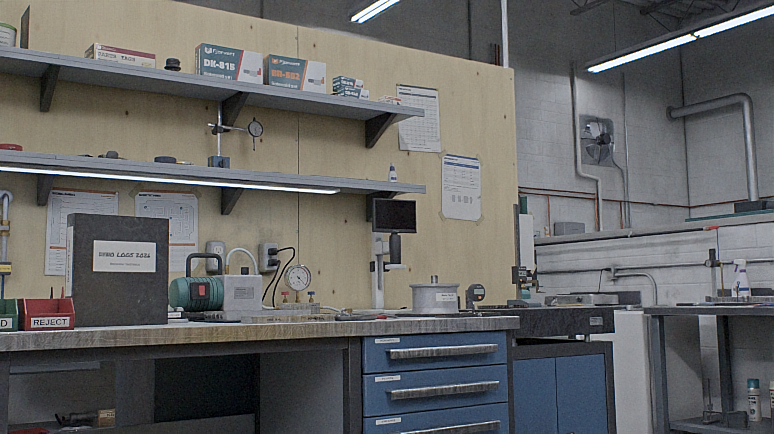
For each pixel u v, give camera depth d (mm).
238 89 2579
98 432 2421
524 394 2739
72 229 2004
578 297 5321
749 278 4696
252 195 2818
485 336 2434
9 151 2179
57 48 2497
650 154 8314
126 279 2074
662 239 5234
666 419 4372
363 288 3037
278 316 2115
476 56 7092
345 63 3092
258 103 2819
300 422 2423
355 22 6174
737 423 4341
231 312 2241
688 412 4662
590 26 7986
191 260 2669
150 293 2115
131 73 2389
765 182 7859
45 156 2230
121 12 2622
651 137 8351
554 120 7565
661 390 4379
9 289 2353
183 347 1932
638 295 5369
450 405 2334
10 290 2355
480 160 3427
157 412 2725
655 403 4507
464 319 2376
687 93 8677
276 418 2569
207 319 2361
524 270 3262
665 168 8430
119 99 2590
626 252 5484
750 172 7703
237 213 2780
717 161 8325
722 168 8271
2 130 2385
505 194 3491
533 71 7473
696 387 4726
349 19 6134
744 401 4688
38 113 2447
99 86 2558
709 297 4477
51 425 4651
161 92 2652
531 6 7544
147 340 1848
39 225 2417
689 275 5047
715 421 4376
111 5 2605
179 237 2654
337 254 2988
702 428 4208
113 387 5081
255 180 2587
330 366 2277
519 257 3272
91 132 2530
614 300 5353
